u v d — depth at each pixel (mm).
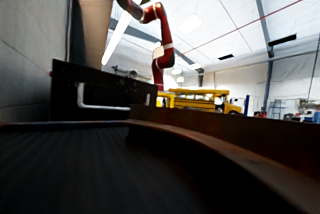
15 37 361
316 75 7605
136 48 11978
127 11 648
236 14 6795
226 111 9097
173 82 17085
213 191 81
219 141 102
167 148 154
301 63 8134
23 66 416
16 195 63
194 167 111
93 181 80
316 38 7489
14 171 82
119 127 252
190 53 11853
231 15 6915
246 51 9984
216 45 9902
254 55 10344
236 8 6455
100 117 443
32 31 466
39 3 513
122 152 130
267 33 7036
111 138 175
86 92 404
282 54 8980
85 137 168
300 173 56
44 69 623
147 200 68
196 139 102
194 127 138
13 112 374
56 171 87
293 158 59
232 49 10044
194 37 9372
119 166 101
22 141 134
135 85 530
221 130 108
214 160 113
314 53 7721
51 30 697
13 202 59
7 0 317
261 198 73
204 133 125
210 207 67
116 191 72
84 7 1284
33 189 68
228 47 9865
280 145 66
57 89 353
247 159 67
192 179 92
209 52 11107
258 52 9818
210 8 6601
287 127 63
